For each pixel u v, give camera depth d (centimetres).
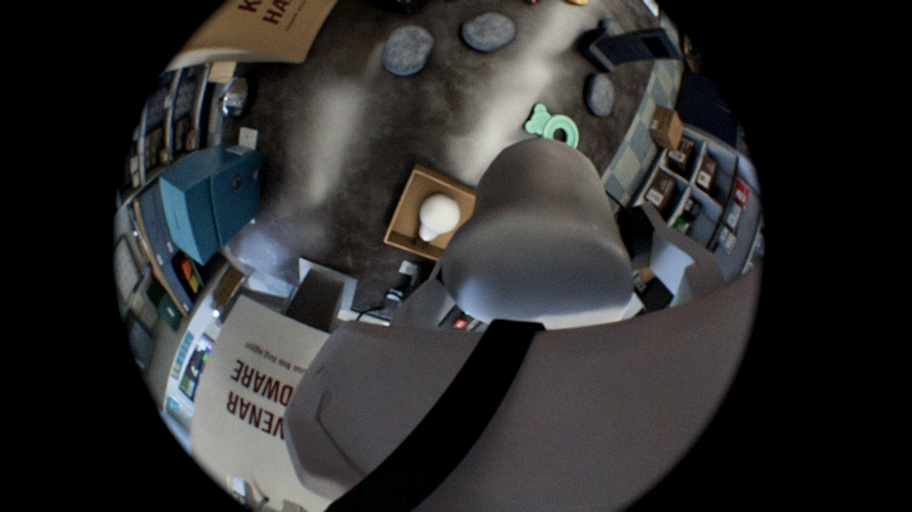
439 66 19.7
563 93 20.9
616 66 13.6
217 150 17.2
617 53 10.7
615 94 18.9
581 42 14.3
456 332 5.4
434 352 5.1
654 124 74.0
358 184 29.3
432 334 5.8
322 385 6.6
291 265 38.6
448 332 5.6
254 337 19.7
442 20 15.0
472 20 14.0
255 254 36.3
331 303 35.3
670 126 58.3
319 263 38.5
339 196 30.2
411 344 5.8
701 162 45.0
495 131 25.4
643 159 98.5
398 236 33.6
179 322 60.4
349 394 5.4
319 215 32.0
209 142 71.7
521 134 25.5
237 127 19.3
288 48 11.3
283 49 10.7
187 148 50.8
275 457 8.3
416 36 15.4
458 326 40.6
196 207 12.4
